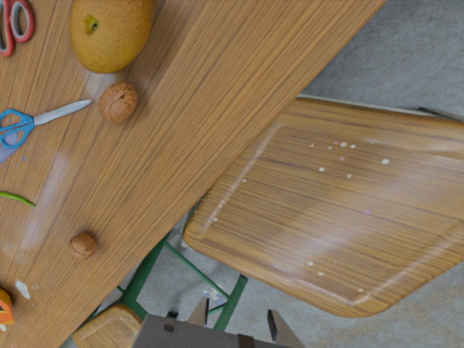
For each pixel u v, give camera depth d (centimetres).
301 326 97.9
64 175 39.5
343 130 35.8
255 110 23.2
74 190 39.2
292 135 39.3
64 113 35.4
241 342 14.4
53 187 41.7
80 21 23.3
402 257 36.4
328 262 41.6
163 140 28.9
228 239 49.7
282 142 40.2
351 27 18.4
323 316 92.6
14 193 48.5
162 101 27.6
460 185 31.5
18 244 53.2
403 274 36.7
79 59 26.4
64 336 53.9
